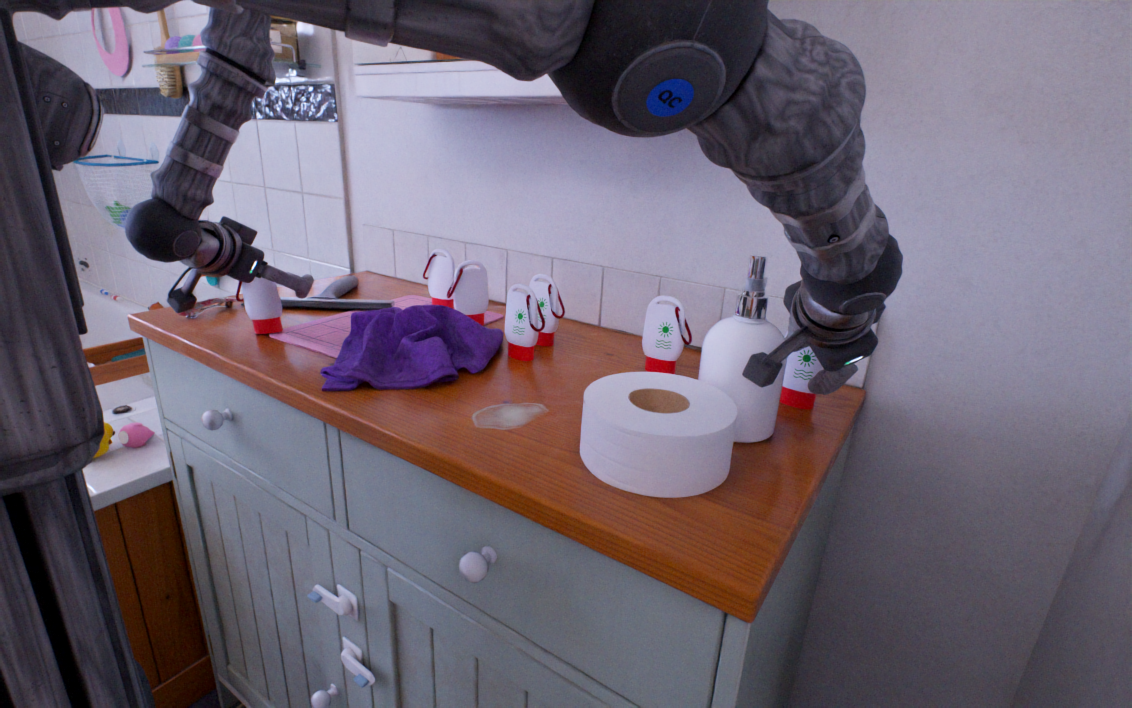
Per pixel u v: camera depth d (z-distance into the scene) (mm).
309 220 1353
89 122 386
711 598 430
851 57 274
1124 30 557
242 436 840
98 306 2100
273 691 1053
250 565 963
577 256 974
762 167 288
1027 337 659
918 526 777
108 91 1762
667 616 476
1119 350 618
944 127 653
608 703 543
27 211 284
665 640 484
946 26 630
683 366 819
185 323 905
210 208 1595
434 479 607
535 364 803
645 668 505
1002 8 601
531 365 798
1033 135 613
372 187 1218
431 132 1087
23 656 368
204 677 1246
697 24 203
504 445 590
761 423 606
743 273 823
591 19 208
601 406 544
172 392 945
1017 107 614
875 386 763
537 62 208
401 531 668
